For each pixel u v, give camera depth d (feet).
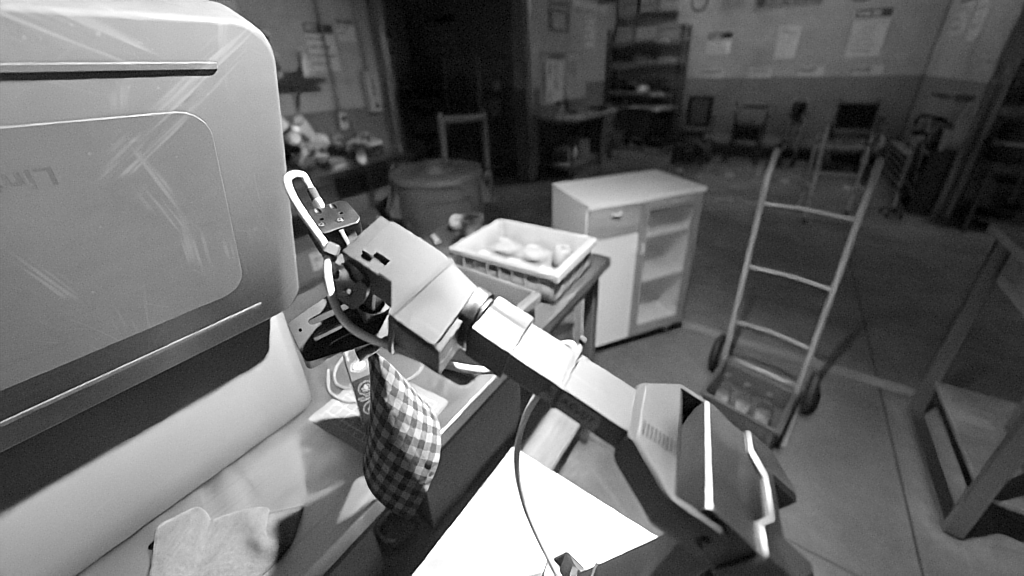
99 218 1.296
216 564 1.789
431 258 0.984
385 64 11.186
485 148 15.916
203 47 1.302
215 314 1.838
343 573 3.319
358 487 2.160
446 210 8.585
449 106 18.714
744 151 23.145
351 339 1.283
